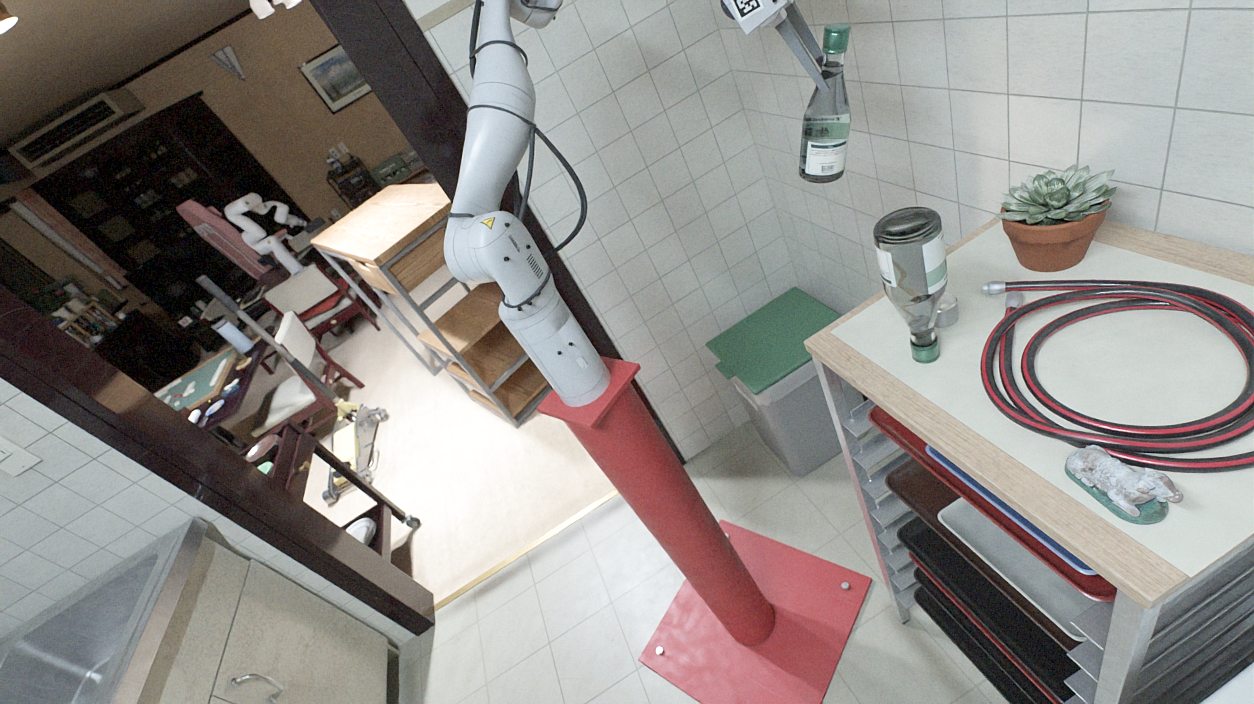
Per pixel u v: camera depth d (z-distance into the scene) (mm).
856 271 1408
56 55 3742
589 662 1600
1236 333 531
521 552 2010
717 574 1211
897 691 1244
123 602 1402
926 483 928
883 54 912
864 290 1427
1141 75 603
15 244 5406
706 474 1917
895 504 1023
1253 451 458
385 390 3445
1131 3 574
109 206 5885
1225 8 510
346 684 1585
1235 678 553
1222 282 590
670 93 1361
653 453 979
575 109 1301
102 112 5449
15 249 5418
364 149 6775
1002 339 640
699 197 1522
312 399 3097
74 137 5369
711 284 1673
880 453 912
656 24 1275
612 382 907
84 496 1327
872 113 1017
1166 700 820
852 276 1442
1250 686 542
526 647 1722
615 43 1263
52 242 5519
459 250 730
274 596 1534
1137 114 629
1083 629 570
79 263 5681
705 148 1460
